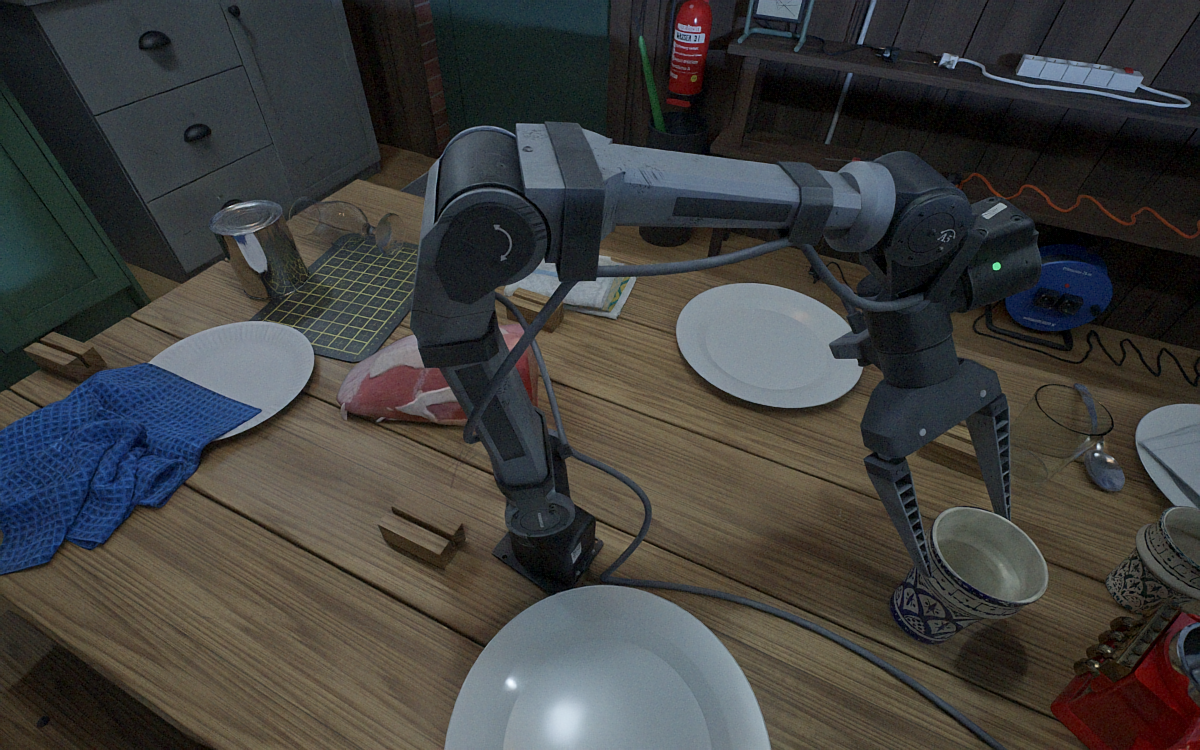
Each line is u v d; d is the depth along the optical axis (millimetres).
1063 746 491
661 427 734
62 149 1888
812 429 737
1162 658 443
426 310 334
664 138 2098
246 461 682
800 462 699
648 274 322
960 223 351
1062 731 499
